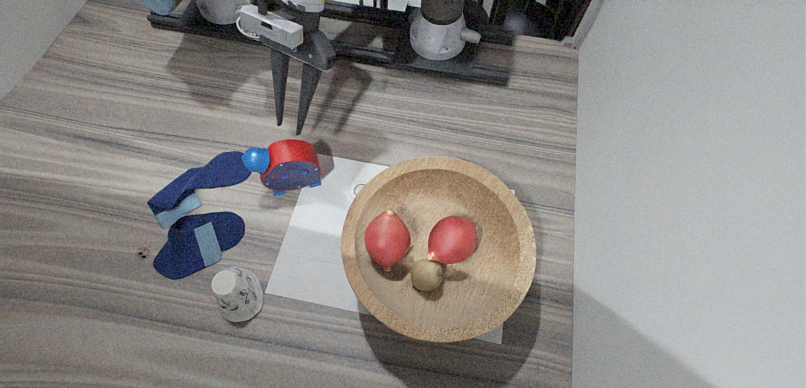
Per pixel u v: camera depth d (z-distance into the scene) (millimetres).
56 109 942
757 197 393
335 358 724
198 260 794
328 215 838
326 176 876
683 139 518
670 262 497
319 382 708
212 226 821
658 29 640
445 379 711
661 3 649
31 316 755
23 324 750
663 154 556
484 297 647
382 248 620
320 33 663
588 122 865
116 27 1050
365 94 971
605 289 649
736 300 394
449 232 626
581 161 861
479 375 714
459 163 727
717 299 415
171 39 1036
